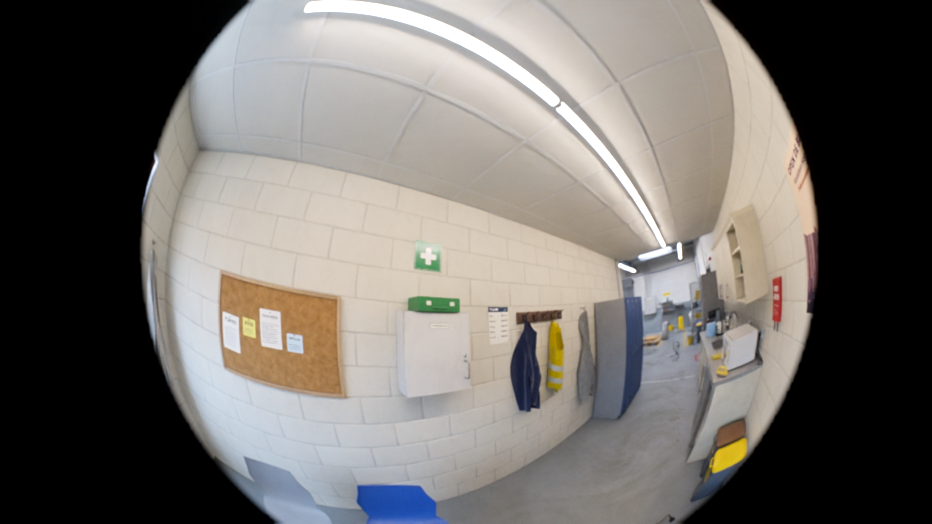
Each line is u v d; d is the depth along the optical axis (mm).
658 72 457
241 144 597
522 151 1181
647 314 8141
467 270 1633
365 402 933
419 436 1031
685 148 861
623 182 1322
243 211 698
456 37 480
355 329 1052
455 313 1288
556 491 848
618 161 1174
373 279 1200
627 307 2389
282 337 743
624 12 234
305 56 370
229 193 606
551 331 1977
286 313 801
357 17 307
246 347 547
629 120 823
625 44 400
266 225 816
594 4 262
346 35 373
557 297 2244
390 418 980
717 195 1230
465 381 1192
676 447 632
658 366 3326
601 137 998
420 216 1507
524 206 1833
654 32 250
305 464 431
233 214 636
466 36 482
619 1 187
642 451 942
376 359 1072
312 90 570
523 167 1327
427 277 1424
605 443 1431
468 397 1341
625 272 9604
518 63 631
